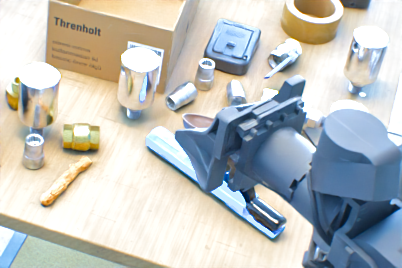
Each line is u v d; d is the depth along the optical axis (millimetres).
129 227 1447
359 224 915
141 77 1527
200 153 1015
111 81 1668
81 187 1489
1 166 1496
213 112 1649
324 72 1766
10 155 1515
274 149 964
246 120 956
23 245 2164
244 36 1754
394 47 1847
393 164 884
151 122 1611
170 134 1557
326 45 1823
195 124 1586
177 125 1615
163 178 1526
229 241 1454
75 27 1610
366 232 906
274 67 1747
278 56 1728
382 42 1656
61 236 1428
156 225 1457
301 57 1787
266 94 1610
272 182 968
